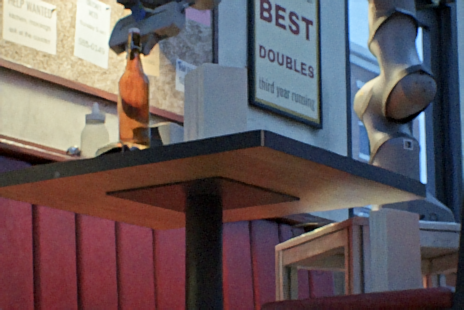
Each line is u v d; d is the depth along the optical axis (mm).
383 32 3134
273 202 2799
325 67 4929
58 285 3468
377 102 3120
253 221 4257
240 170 2514
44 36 3699
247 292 4149
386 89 3072
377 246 2306
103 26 3908
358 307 2236
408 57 3093
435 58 5804
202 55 4290
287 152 2372
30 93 3649
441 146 5744
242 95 2465
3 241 3338
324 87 4905
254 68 4514
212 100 2438
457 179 5700
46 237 3466
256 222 4265
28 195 2754
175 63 4169
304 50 4799
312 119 4784
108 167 2513
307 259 3049
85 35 3839
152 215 2985
